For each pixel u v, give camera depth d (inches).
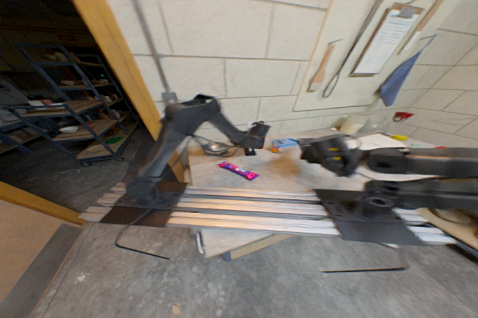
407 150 10.39
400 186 11.19
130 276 32.68
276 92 29.00
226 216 14.88
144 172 12.53
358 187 20.48
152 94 22.29
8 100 88.14
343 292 30.20
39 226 32.08
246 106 29.26
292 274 32.95
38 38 110.06
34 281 28.63
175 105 11.72
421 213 40.27
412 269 33.75
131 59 17.99
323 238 40.21
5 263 25.65
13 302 25.21
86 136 60.96
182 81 22.24
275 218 14.66
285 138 36.50
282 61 24.73
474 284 31.31
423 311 27.74
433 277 32.40
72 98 143.48
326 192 17.64
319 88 30.99
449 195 9.04
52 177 64.68
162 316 27.24
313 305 28.50
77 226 40.69
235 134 16.68
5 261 25.72
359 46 26.55
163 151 12.27
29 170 69.52
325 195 17.20
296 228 13.69
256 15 19.12
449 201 9.12
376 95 38.91
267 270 33.63
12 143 78.59
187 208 16.68
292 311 27.78
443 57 36.71
